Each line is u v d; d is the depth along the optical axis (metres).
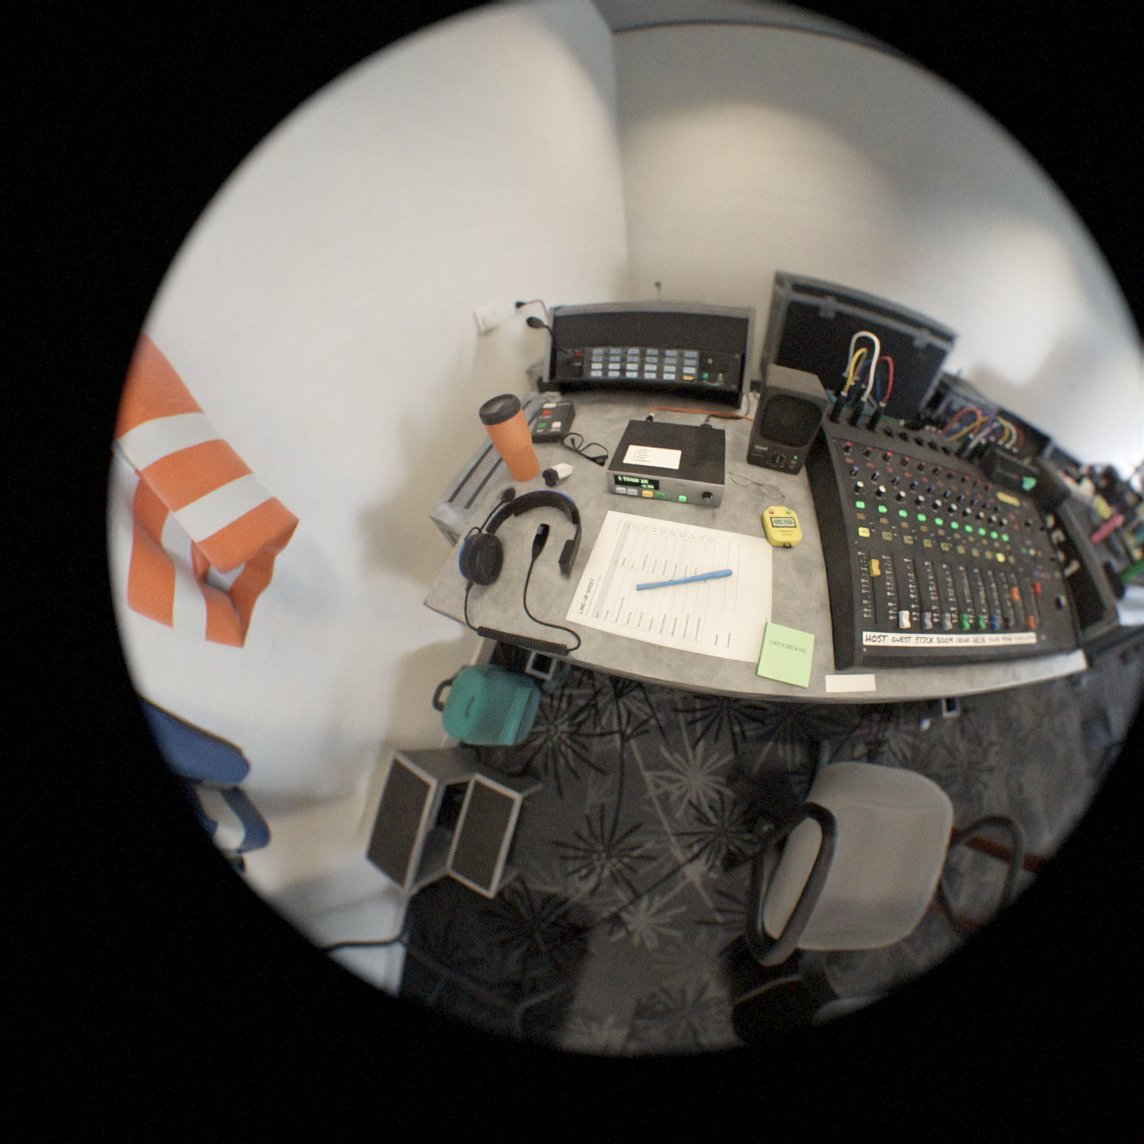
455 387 0.703
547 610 0.401
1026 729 0.448
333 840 0.219
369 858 0.254
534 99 0.374
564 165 0.730
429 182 0.324
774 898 0.237
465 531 0.501
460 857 0.419
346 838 0.256
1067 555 0.278
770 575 0.416
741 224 1.406
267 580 0.248
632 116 0.852
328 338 0.307
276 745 0.202
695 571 0.430
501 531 0.497
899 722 0.726
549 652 0.353
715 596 0.402
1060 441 1.226
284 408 0.264
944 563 0.323
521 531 0.495
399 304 0.436
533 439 0.643
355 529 0.469
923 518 0.364
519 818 0.644
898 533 0.361
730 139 0.901
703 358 0.611
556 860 0.553
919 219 0.844
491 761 0.771
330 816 0.249
